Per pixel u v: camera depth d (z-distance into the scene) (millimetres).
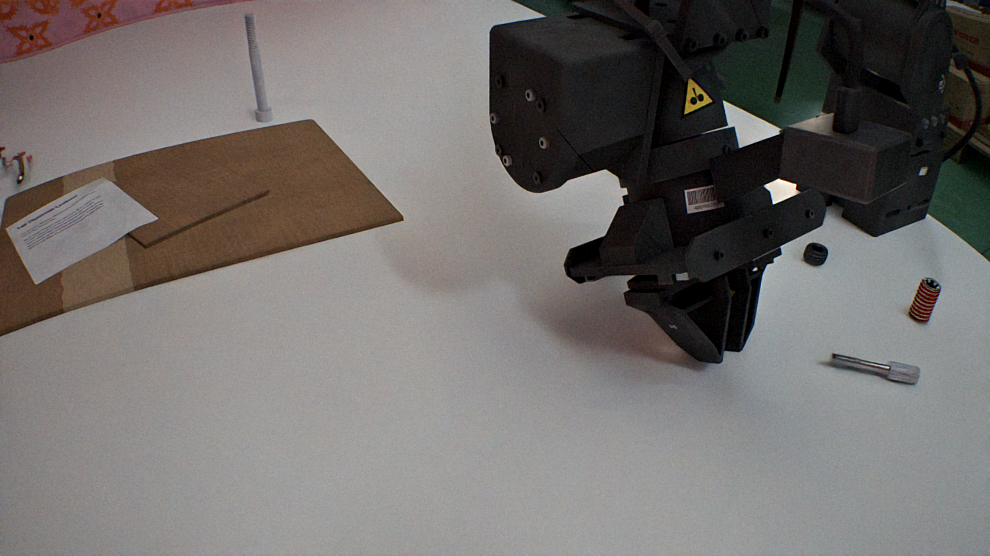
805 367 359
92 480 276
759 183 288
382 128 612
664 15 299
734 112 682
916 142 435
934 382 349
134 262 412
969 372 355
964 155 2590
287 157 545
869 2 409
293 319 378
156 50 818
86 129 605
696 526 275
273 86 697
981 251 1976
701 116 310
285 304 389
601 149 292
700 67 309
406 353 357
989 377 351
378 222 463
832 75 476
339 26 905
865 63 436
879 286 428
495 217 483
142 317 374
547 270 428
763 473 299
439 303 395
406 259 433
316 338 365
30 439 288
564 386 341
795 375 354
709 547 266
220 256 421
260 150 554
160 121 615
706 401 336
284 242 437
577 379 345
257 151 553
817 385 348
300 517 272
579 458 303
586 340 372
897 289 425
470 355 358
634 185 313
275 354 353
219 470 289
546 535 269
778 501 286
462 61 790
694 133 310
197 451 297
